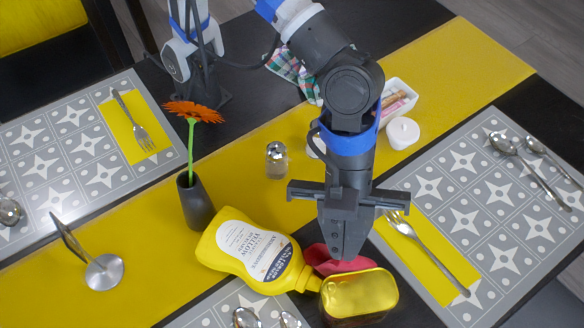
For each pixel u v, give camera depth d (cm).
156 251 71.0
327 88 47.8
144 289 67.7
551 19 211.1
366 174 51.4
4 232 72.5
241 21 100.3
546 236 71.6
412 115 85.5
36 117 85.2
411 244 70.7
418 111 86.0
